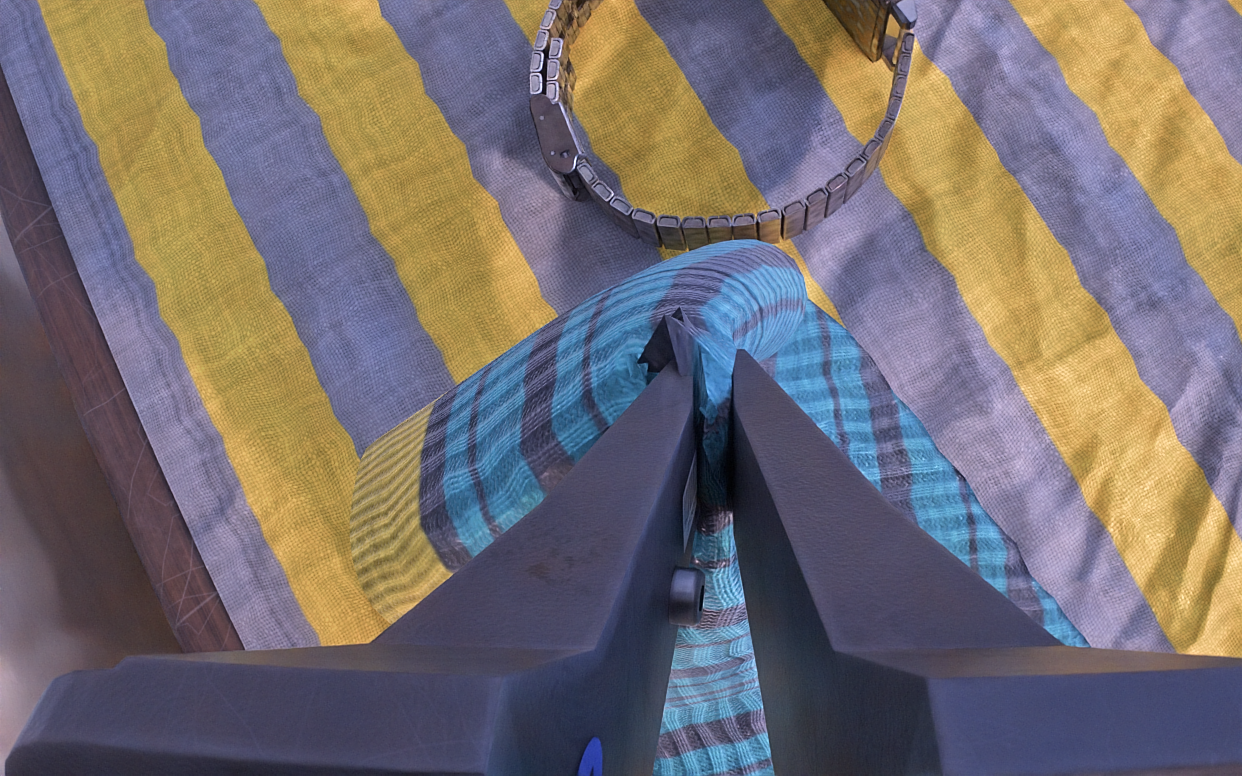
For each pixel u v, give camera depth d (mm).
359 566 154
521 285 229
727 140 232
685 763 199
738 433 109
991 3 235
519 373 143
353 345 228
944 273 224
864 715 65
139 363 230
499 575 83
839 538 85
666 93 235
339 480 223
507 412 139
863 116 232
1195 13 233
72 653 331
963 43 233
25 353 410
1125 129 228
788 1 238
